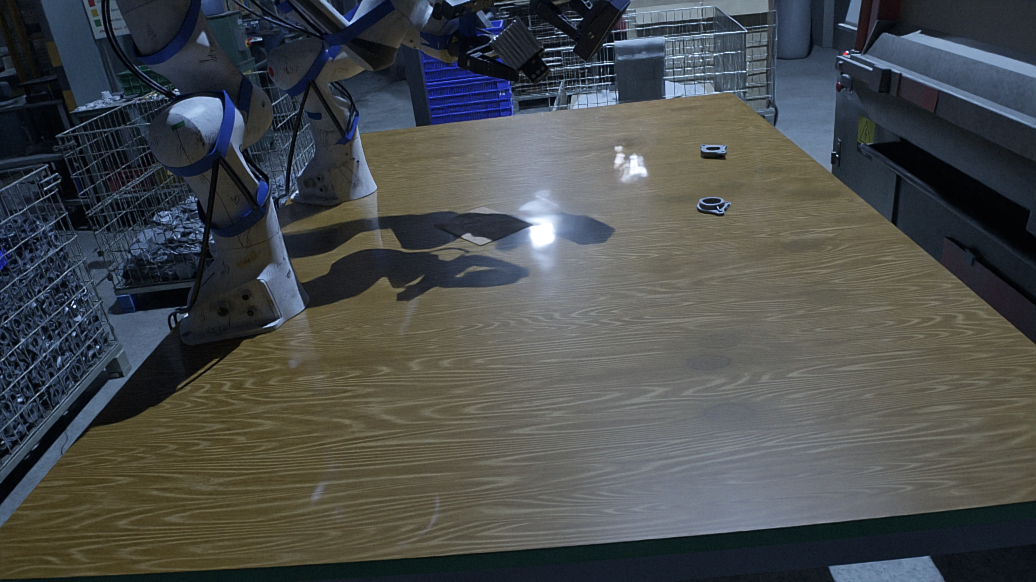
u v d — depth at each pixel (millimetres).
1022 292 1683
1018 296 1683
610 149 1935
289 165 1760
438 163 2006
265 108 1193
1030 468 726
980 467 738
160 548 772
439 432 906
